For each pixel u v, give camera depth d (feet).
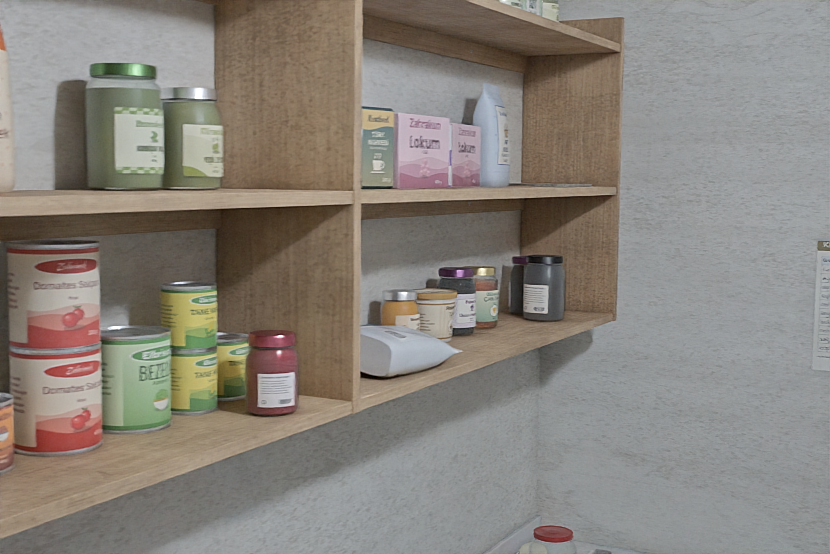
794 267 8.056
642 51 8.470
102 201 3.517
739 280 8.252
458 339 6.850
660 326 8.567
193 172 4.539
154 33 4.808
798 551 8.198
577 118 8.252
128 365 4.263
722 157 8.243
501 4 6.156
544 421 9.094
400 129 5.683
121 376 4.263
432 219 7.237
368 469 6.666
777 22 7.983
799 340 8.079
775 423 8.206
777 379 8.175
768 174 8.094
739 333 8.282
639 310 8.637
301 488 6.027
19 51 4.161
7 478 3.657
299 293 5.039
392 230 6.772
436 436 7.459
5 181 3.736
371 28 6.348
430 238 7.226
